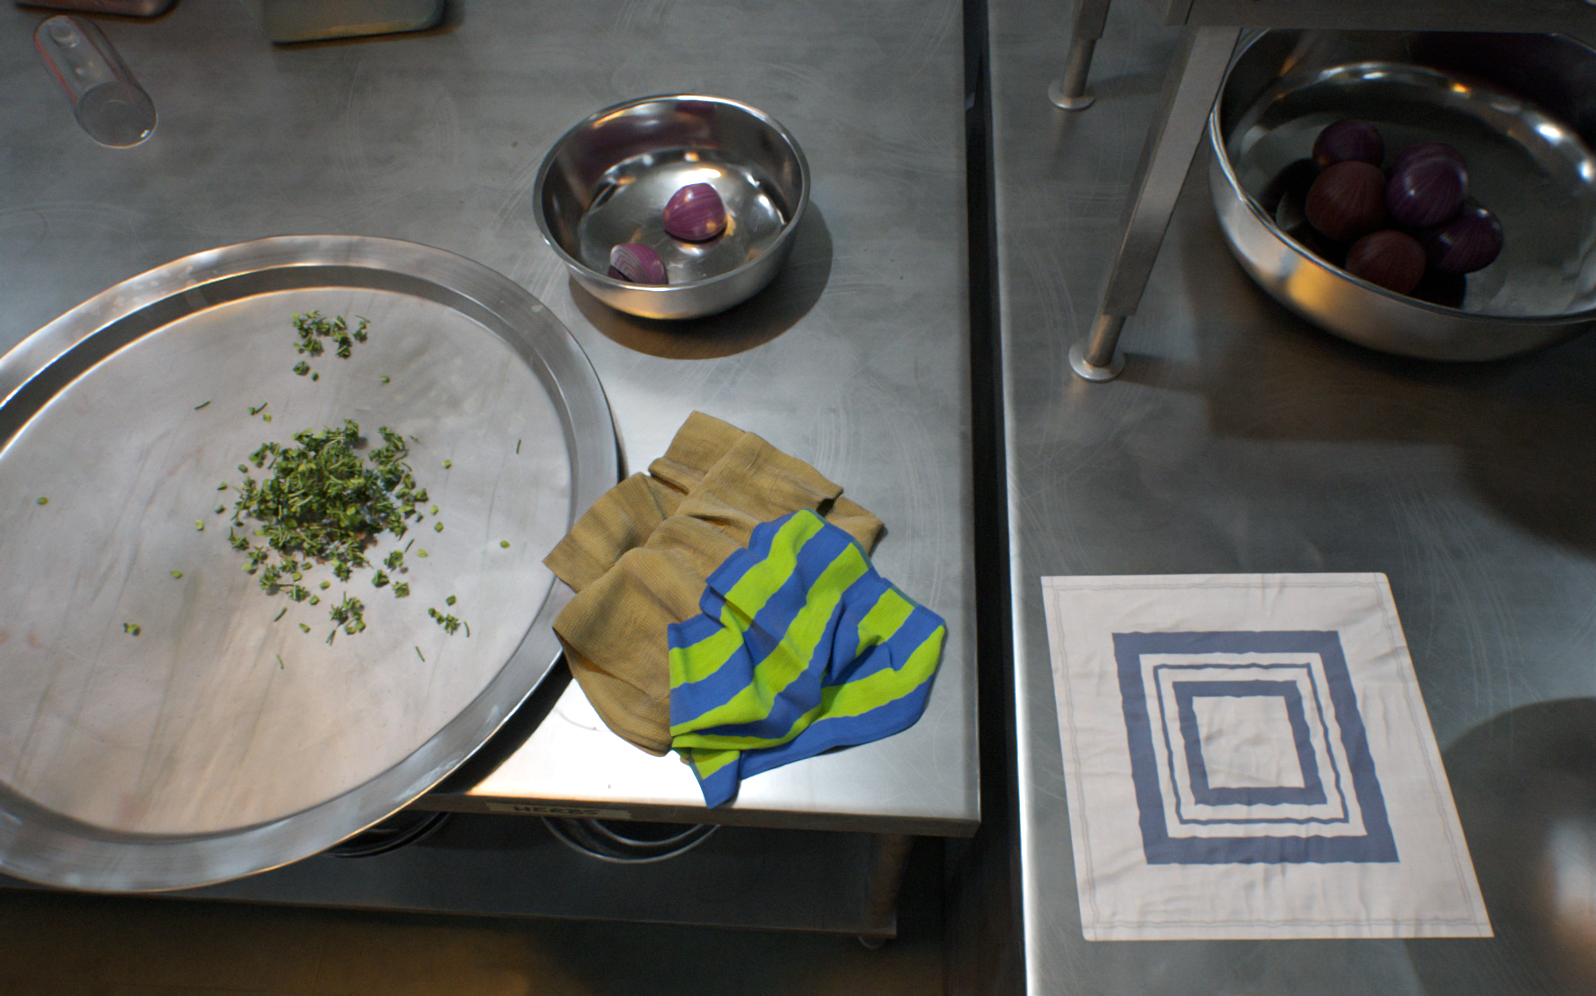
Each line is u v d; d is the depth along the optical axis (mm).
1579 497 810
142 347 855
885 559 751
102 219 929
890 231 903
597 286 809
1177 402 860
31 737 698
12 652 727
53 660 724
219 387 834
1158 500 815
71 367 835
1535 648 751
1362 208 887
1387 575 781
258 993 1456
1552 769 709
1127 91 1041
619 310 835
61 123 991
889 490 778
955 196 921
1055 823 698
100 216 931
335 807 650
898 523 765
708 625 677
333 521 773
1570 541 792
